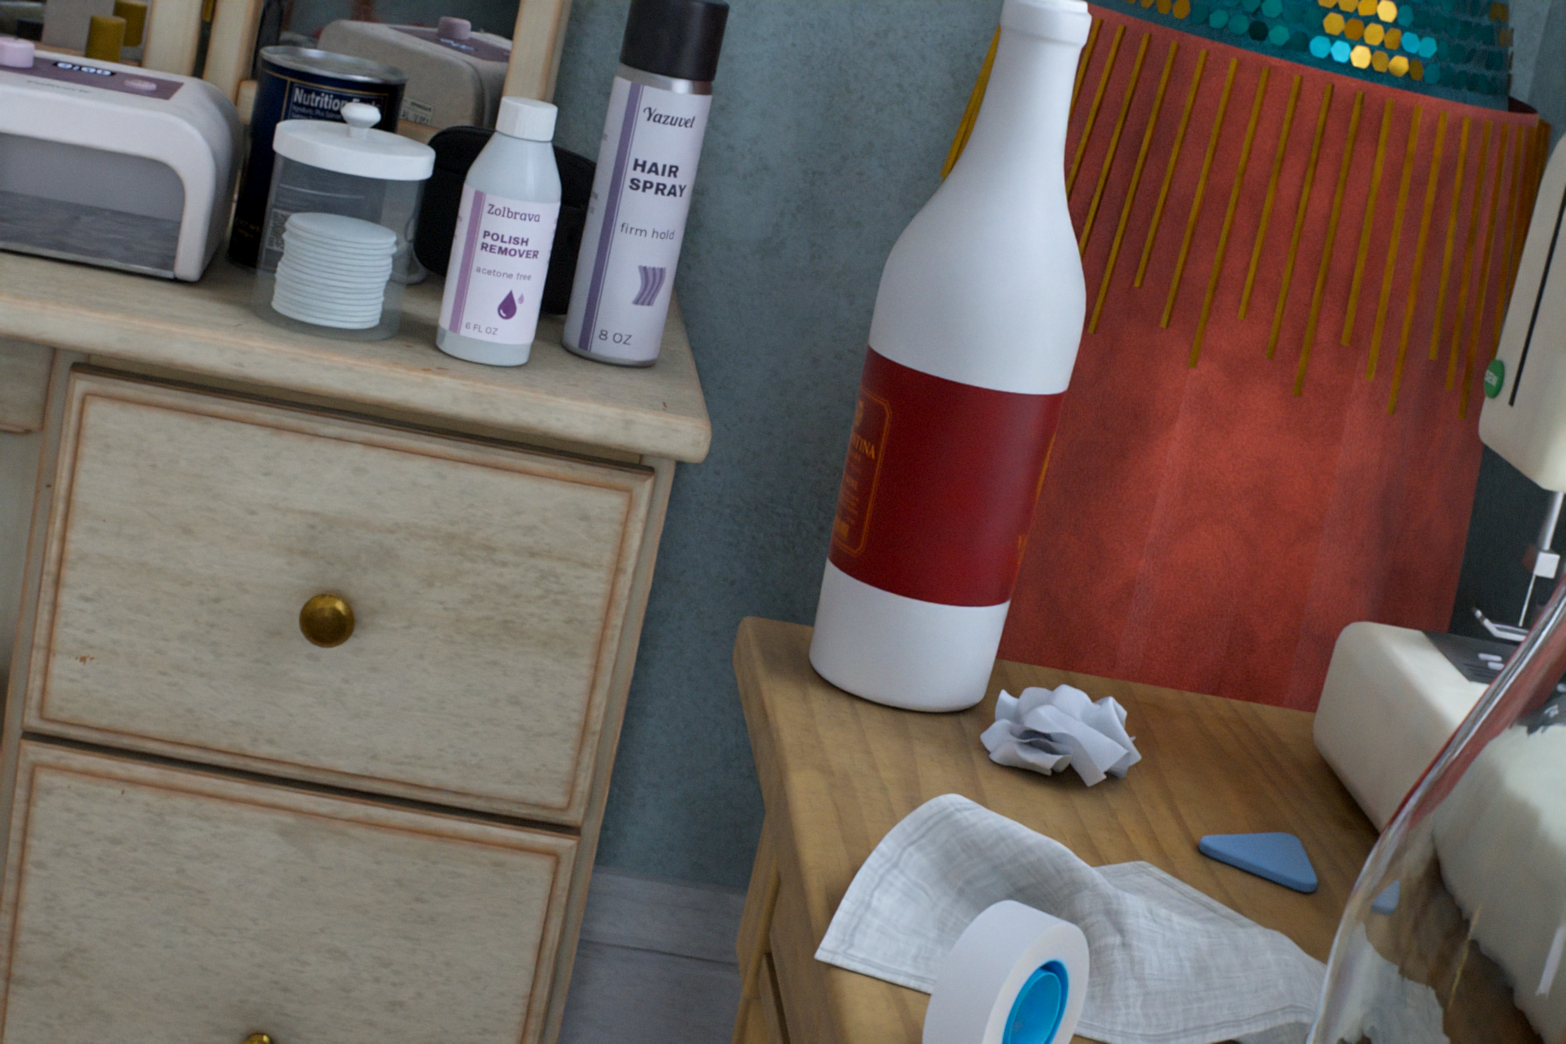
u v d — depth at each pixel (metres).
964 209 1.039
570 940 1.493
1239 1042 0.829
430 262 1.574
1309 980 0.844
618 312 1.452
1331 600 1.352
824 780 0.984
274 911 1.450
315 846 1.441
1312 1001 0.825
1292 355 1.338
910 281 1.043
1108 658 1.361
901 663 1.070
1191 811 1.036
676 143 1.433
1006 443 1.048
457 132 1.554
